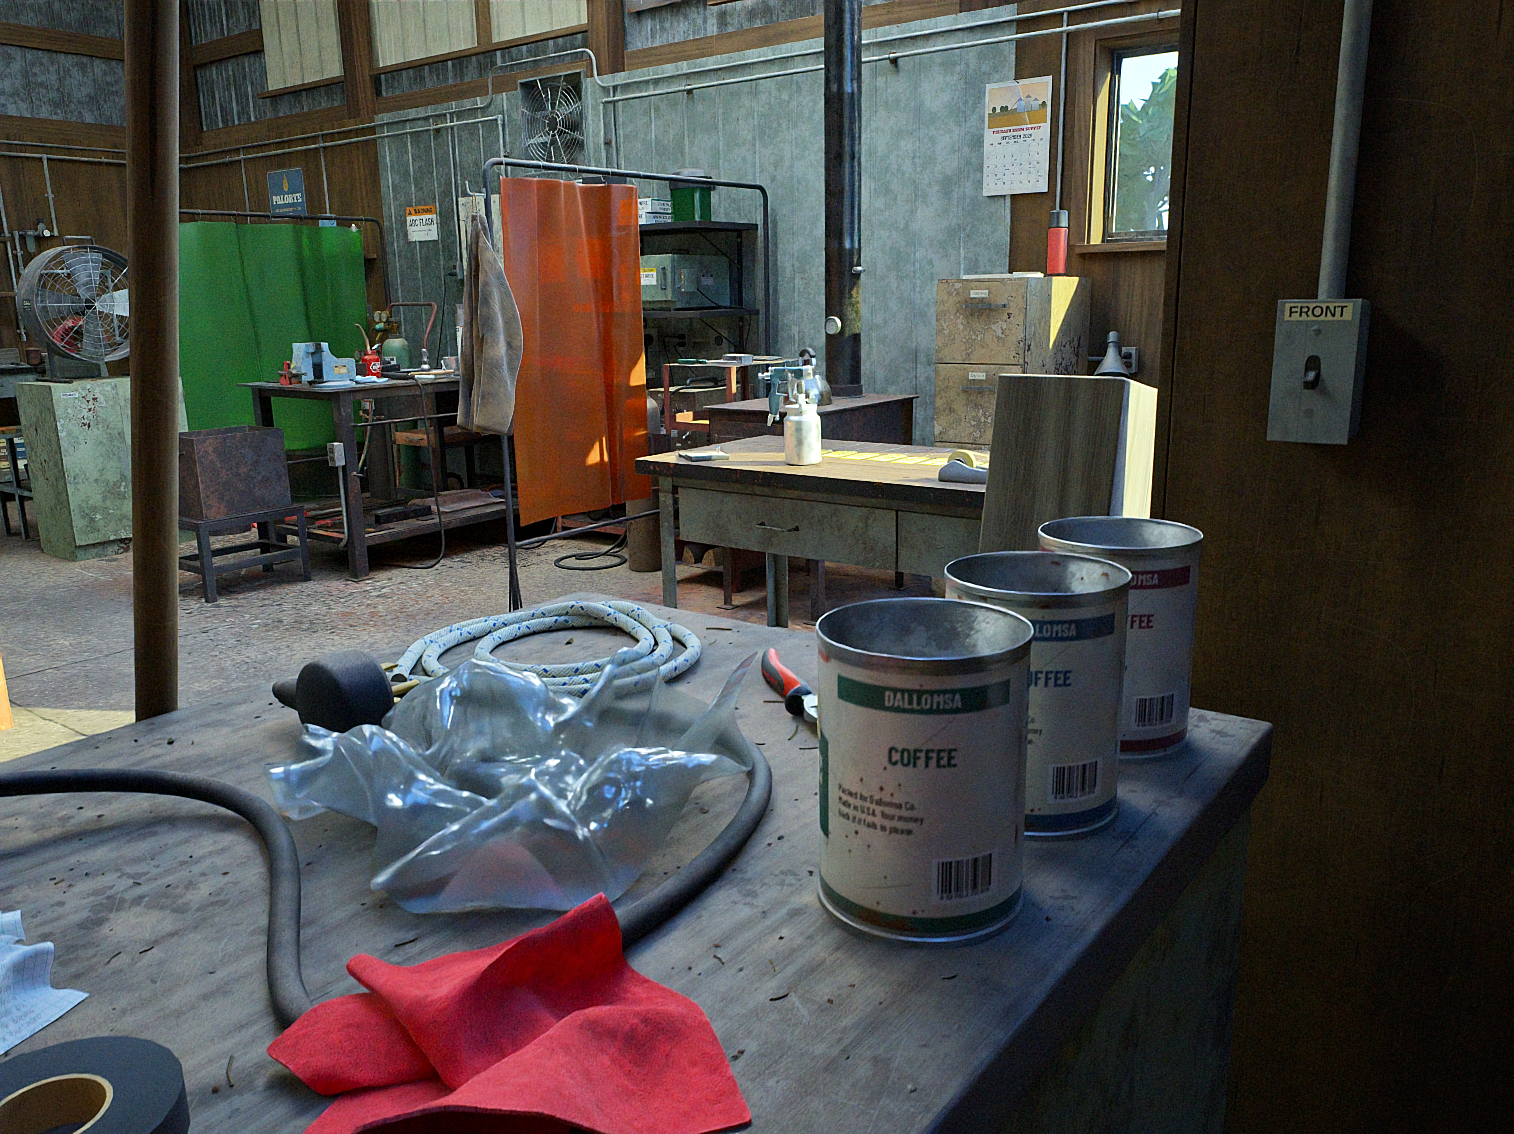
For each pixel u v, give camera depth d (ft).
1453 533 2.820
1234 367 3.048
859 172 15.409
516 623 3.440
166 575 2.685
